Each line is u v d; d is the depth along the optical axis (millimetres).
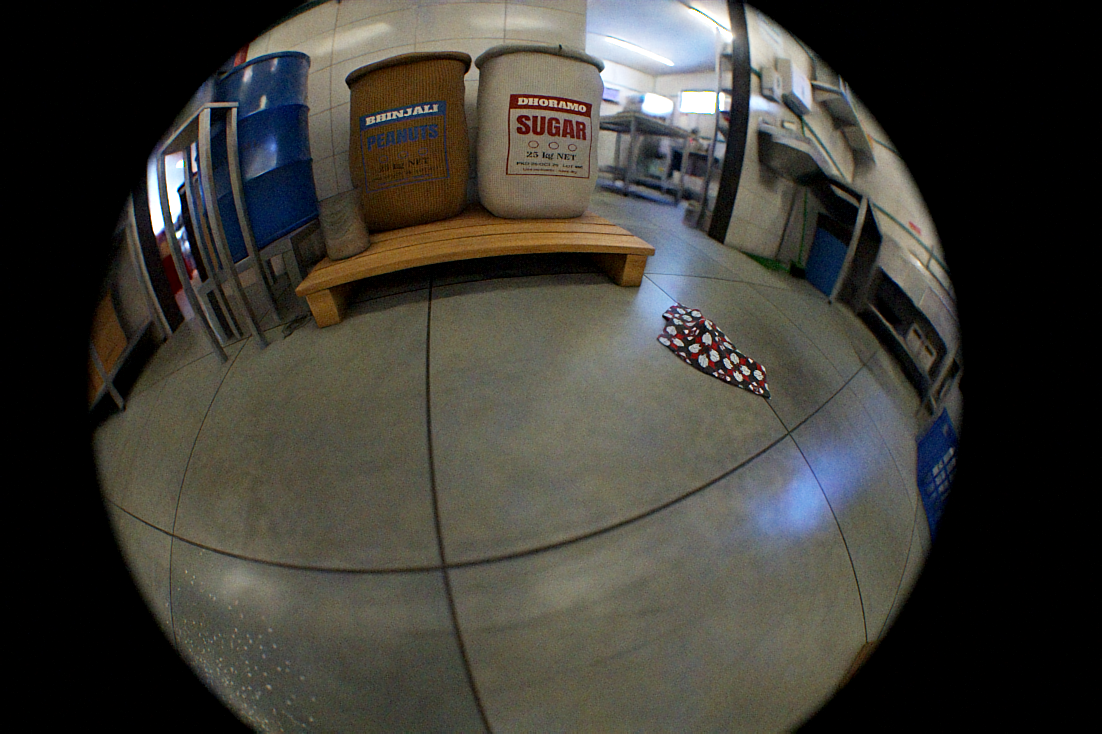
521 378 393
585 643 169
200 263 1022
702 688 107
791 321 627
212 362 411
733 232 1153
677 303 575
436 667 145
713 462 299
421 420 337
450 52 286
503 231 560
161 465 181
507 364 412
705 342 432
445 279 612
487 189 588
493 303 533
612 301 559
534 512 264
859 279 1133
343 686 103
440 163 521
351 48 248
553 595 204
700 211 1424
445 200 600
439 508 261
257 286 741
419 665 144
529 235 540
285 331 483
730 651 130
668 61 1643
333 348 435
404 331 467
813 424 332
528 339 455
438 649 159
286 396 351
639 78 2510
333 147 538
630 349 448
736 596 176
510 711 117
